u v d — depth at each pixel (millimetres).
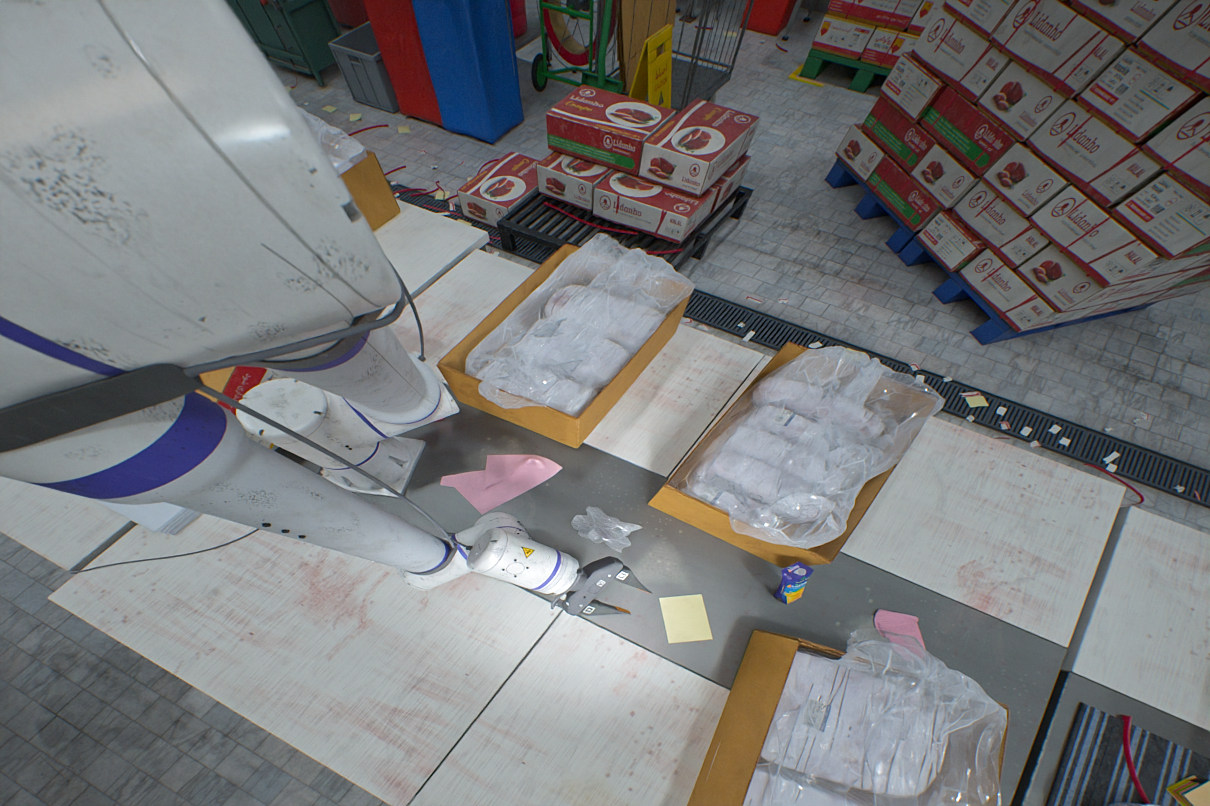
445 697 745
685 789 700
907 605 809
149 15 102
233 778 1412
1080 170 1527
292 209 132
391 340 322
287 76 2802
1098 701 753
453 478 884
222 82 109
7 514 856
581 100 1936
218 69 108
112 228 119
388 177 2463
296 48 2572
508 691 750
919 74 1836
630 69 2350
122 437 189
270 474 280
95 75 102
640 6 2165
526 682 755
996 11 1551
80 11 99
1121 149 1423
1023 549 849
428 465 902
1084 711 743
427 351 1007
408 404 540
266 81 112
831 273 2231
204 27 105
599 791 698
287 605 798
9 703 1485
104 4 100
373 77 2498
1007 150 1694
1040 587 823
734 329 2256
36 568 1651
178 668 758
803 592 815
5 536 1694
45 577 1639
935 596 815
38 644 1553
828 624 795
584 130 1902
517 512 867
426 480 890
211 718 1474
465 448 917
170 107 108
